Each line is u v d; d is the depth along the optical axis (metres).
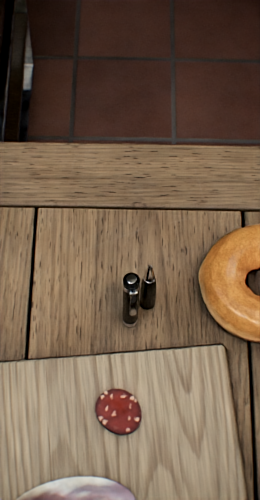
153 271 0.679
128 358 0.692
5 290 0.736
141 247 0.757
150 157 0.798
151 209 0.776
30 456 0.655
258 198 0.780
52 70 1.794
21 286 0.738
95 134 1.723
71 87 1.775
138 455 0.657
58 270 0.746
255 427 0.686
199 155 0.800
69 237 0.760
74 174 0.789
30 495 0.639
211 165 0.795
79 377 0.684
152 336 0.720
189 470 0.652
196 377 0.685
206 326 0.724
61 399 0.676
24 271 0.745
